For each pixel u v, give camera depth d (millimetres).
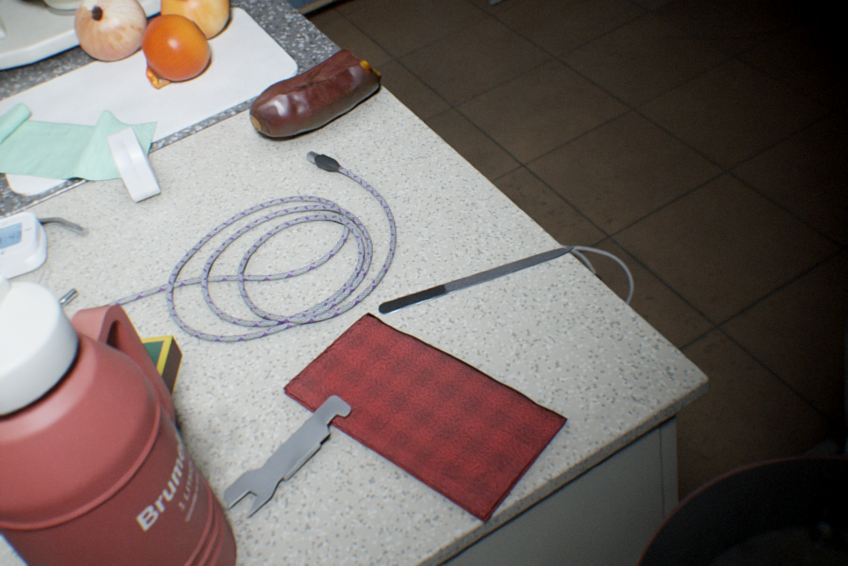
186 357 810
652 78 2491
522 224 863
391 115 1030
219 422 751
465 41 2793
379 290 831
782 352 1766
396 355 761
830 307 1824
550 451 678
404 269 845
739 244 1990
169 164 1034
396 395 728
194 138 1064
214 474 714
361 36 2921
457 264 838
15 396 486
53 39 1246
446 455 679
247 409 756
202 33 1134
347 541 652
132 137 971
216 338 814
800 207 2040
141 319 856
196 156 1036
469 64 2695
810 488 591
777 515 596
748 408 1687
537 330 765
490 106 2522
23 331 492
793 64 2430
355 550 646
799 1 2644
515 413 699
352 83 1022
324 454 710
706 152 2230
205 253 910
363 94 1035
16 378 482
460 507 657
